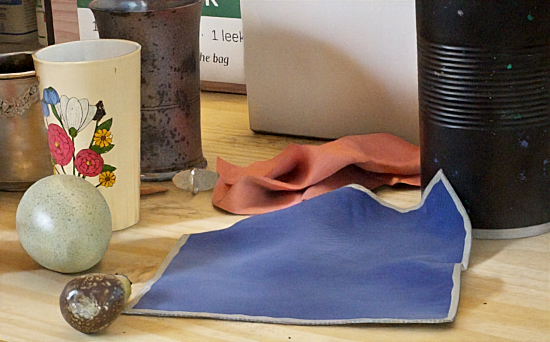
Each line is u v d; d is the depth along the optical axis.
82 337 0.839
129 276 0.929
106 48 1.034
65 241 0.902
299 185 1.049
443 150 0.959
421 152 0.987
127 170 1.006
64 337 0.840
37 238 0.911
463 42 0.928
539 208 0.958
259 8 1.197
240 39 1.347
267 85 1.213
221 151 1.190
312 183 1.040
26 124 1.099
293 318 0.845
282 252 0.932
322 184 1.047
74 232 0.902
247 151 1.186
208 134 1.241
